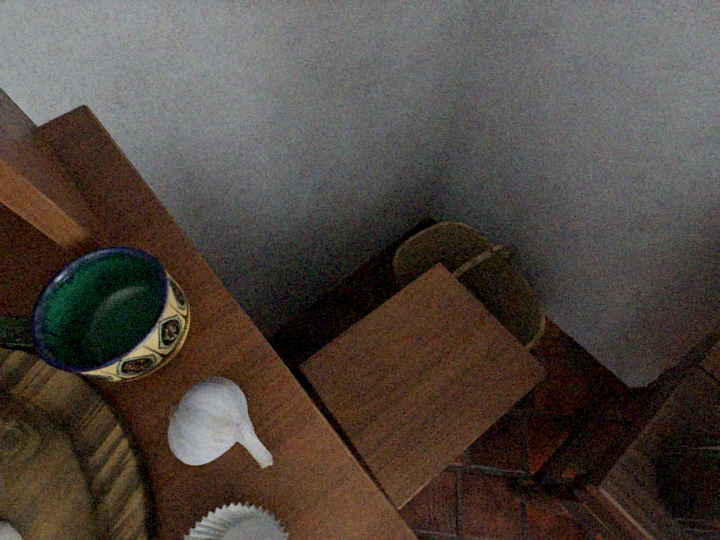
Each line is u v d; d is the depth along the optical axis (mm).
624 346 1055
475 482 1044
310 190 854
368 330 605
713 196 668
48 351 247
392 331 603
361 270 1351
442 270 648
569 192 895
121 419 275
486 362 575
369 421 544
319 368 581
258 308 1068
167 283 264
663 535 324
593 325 1101
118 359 240
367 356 586
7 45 374
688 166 671
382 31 676
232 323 318
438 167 1213
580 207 896
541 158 900
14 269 350
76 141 421
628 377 1117
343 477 264
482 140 1010
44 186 270
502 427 1104
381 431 538
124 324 303
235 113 594
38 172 282
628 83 667
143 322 304
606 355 1135
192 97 531
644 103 666
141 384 298
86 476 252
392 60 743
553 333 1223
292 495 260
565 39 704
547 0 688
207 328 317
